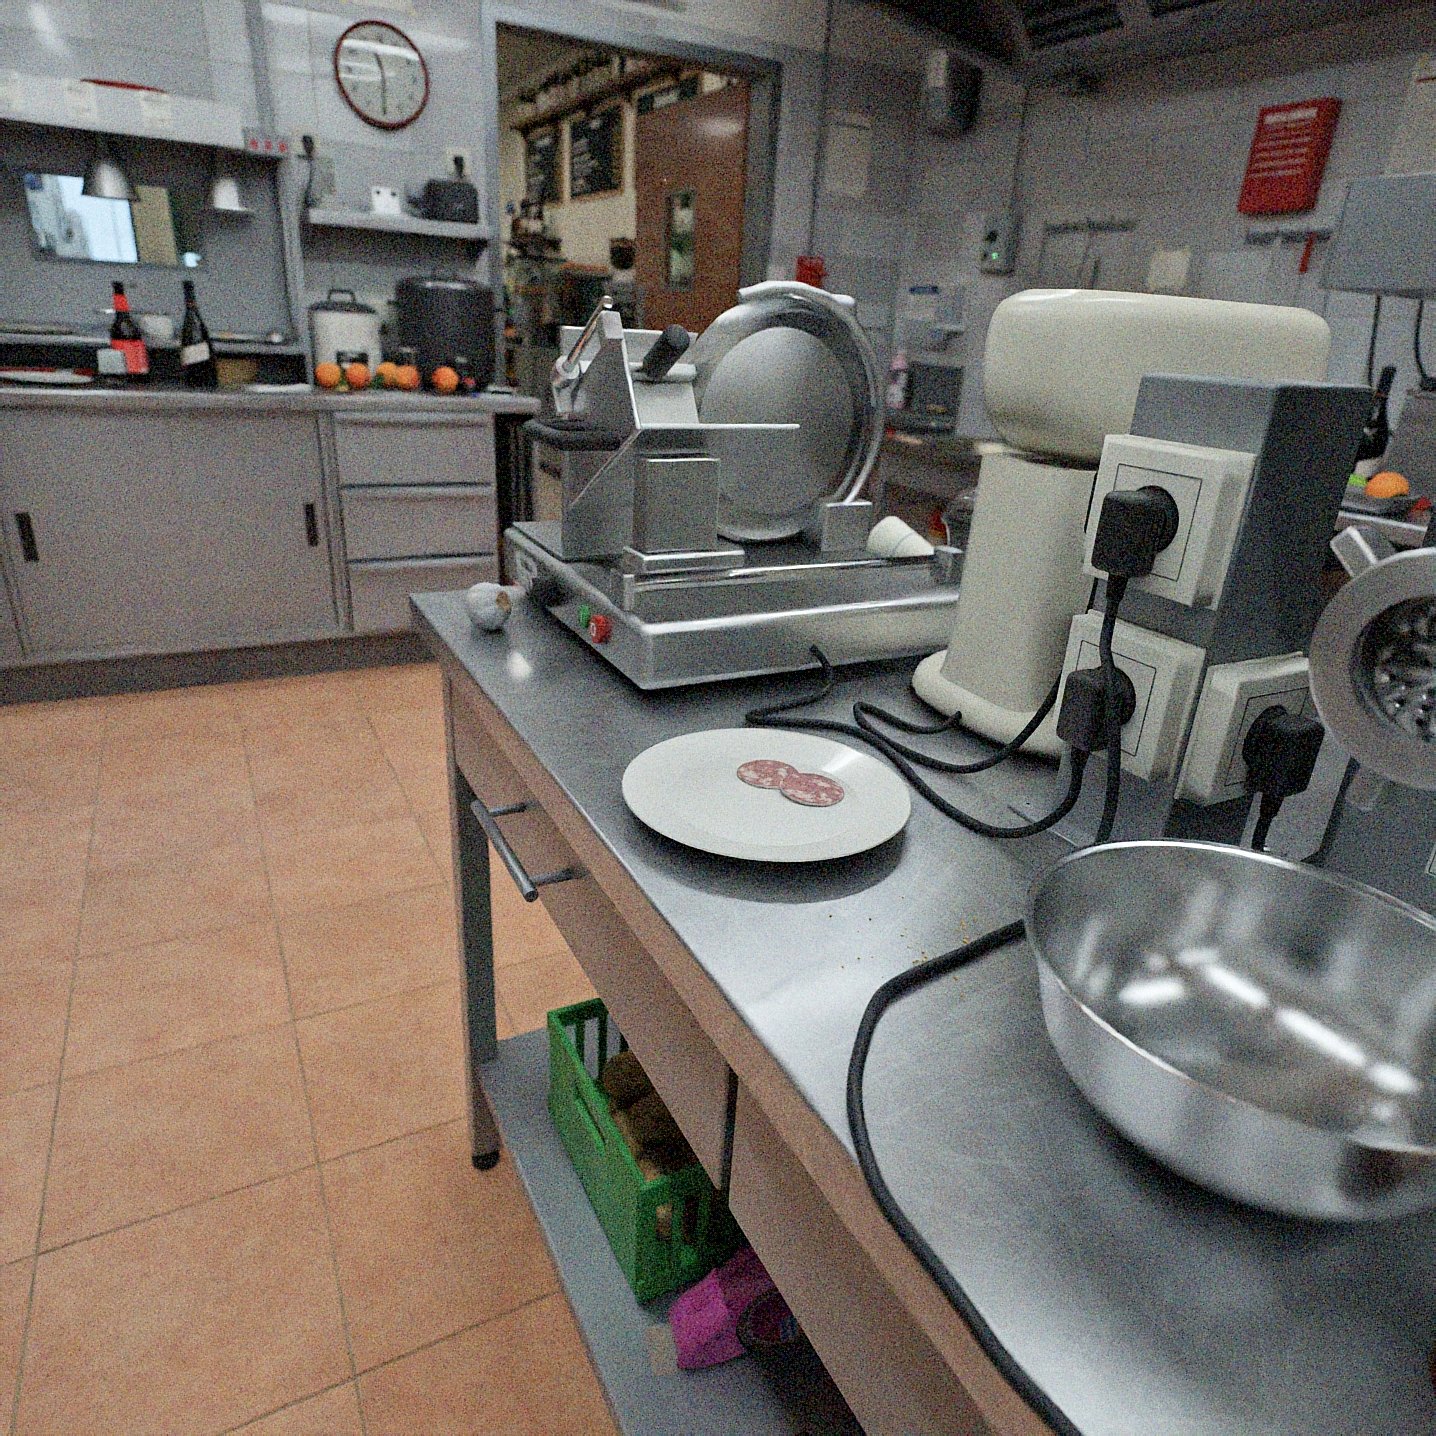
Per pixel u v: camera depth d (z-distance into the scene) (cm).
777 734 75.8
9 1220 131.4
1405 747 38.2
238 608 305.5
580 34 344.8
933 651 96.9
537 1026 172.4
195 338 284.5
